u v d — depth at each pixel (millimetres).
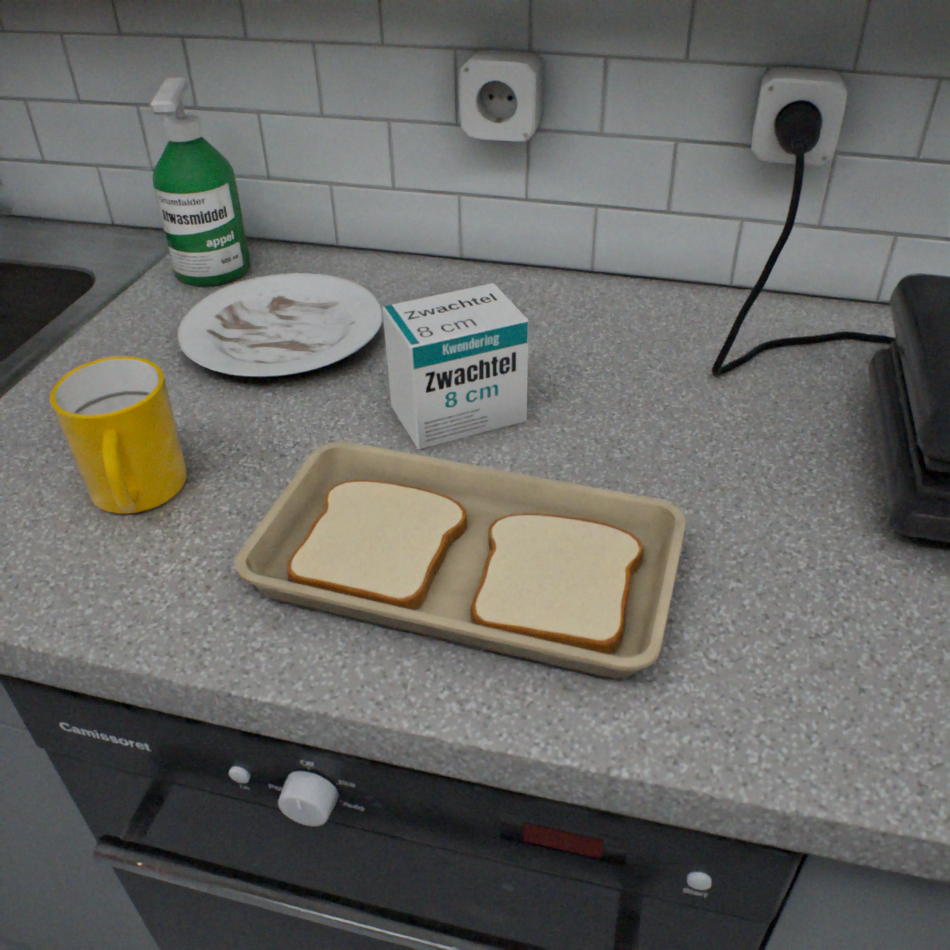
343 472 712
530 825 612
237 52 932
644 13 813
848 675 561
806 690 553
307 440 760
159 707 593
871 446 742
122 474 625
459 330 701
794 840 507
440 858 685
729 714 541
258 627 600
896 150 831
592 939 708
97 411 702
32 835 907
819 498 692
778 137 782
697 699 549
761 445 745
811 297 941
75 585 632
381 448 701
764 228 909
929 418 588
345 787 645
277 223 1049
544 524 649
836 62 798
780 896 593
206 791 715
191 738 658
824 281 928
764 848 564
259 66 935
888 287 914
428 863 695
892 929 614
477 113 868
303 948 877
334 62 913
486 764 536
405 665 574
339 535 644
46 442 764
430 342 689
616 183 919
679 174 897
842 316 910
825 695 550
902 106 807
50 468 736
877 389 745
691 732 531
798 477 712
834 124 793
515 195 955
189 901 876
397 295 957
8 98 1033
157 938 971
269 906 676
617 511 656
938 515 617
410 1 858
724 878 595
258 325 903
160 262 1030
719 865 587
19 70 1007
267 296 934
